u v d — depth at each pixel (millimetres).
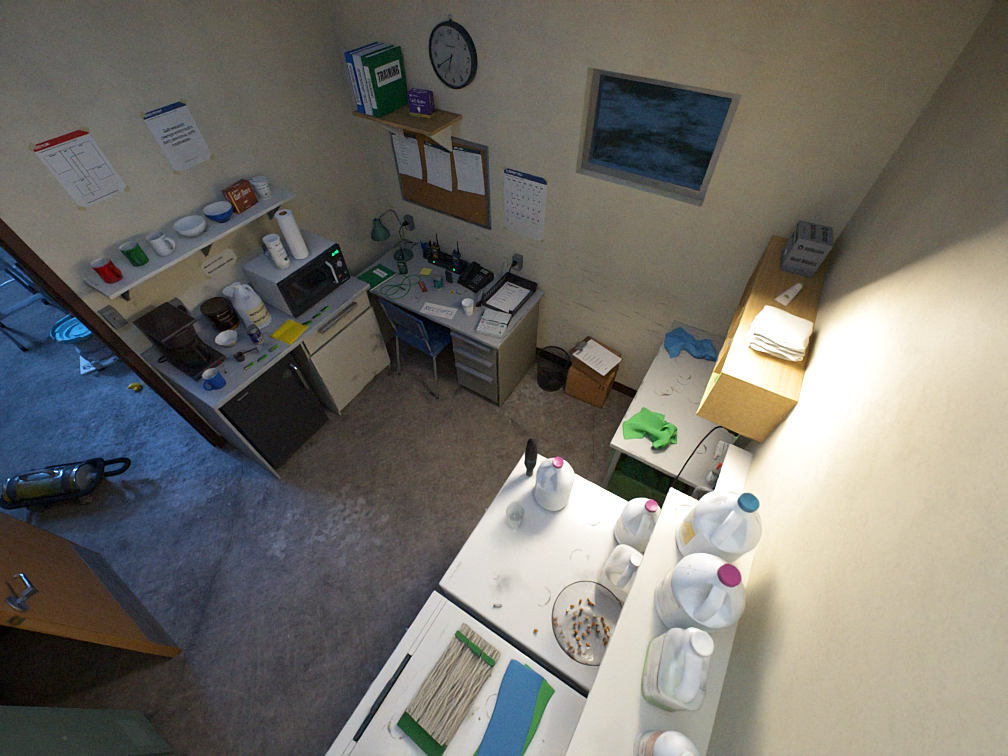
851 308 1306
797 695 698
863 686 569
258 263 2574
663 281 2536
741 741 796
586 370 3106
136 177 2044
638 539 1560
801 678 709
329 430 3195
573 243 2696
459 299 3005
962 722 421
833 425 1048
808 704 661
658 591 1063
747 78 1706
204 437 2999
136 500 2847
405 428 3204
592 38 1897
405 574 2550
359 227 3386
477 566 1648
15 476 2683
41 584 1809
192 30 1998
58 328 3456
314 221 3007
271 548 2647
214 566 2579
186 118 2119
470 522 2750
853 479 840
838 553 773
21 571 1778
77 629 1740
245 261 2690
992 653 423
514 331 2918
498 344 2727
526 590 1593
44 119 1708
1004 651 413
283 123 2543
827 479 948
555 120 2233
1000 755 374
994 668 415
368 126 2945
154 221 2181
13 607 1527
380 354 3371
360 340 3097
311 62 2537
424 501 2840
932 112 1387
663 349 2492
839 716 586
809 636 742
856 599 666
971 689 427
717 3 1604
